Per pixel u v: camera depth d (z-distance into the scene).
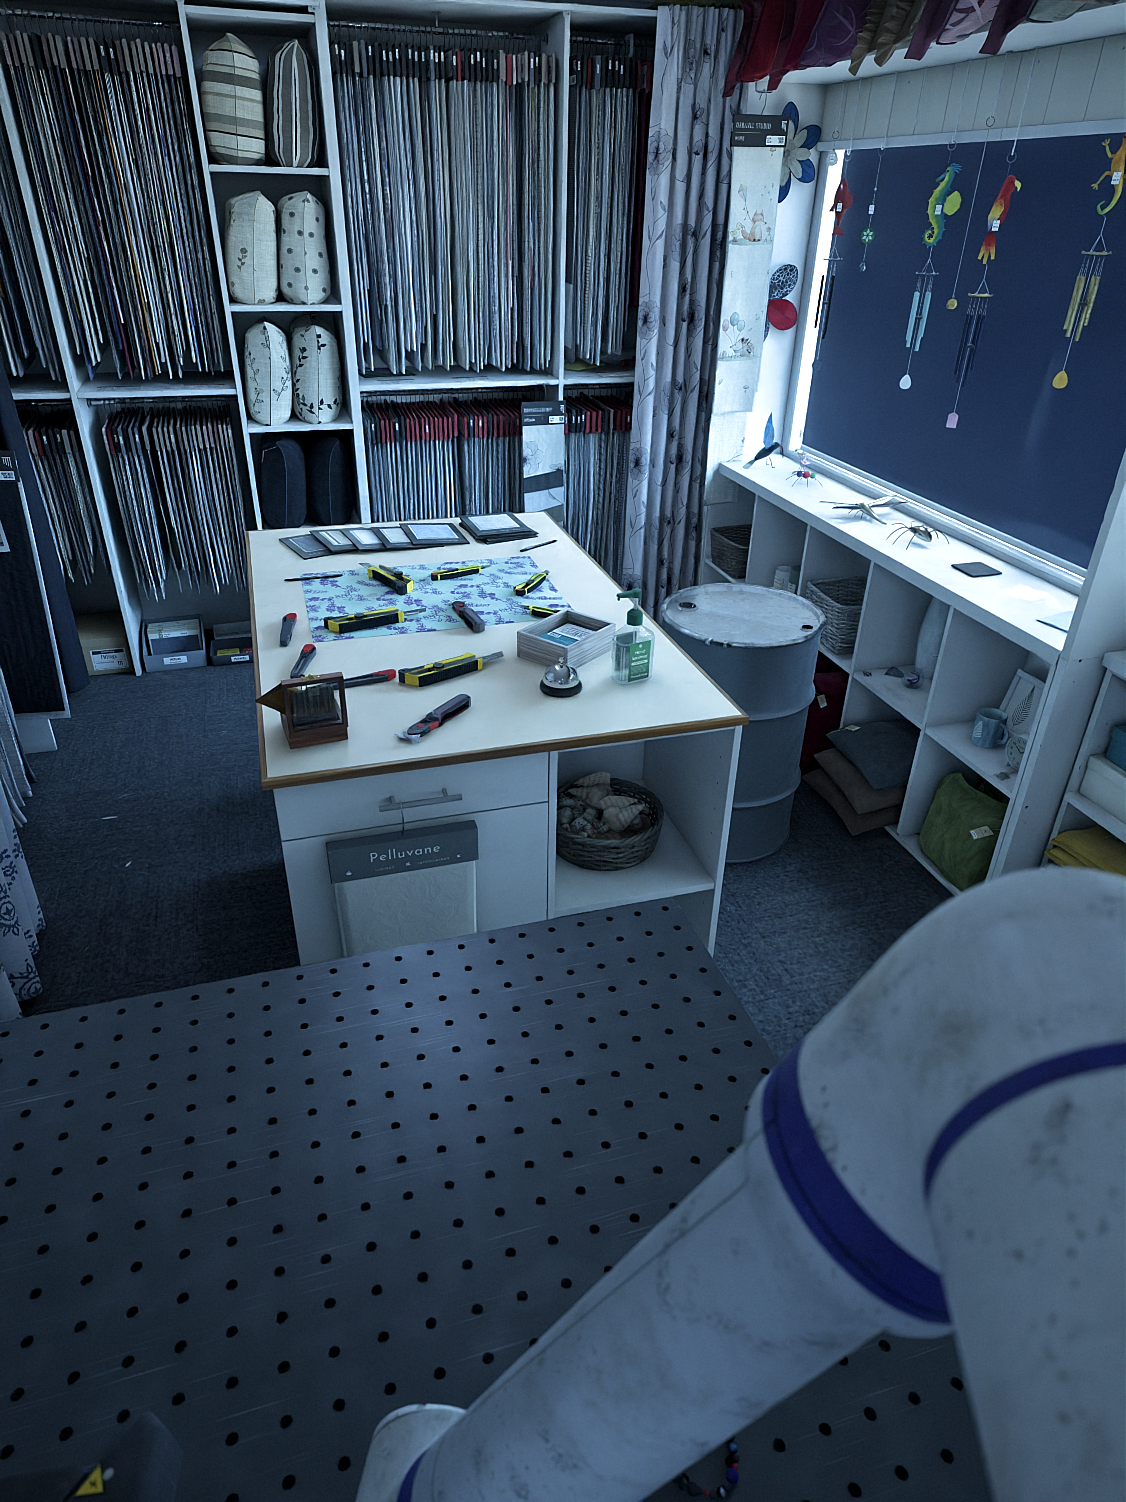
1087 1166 0.240
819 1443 0.935
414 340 3.731
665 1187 1.166
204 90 3.230
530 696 1.936
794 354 3.853
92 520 3.712
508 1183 1.166
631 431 4.046
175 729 3.630
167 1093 1.274
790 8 2.909
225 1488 0.896
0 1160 1.186
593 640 2.067
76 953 2.569
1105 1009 0.272
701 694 1.957
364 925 1.816
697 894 2.208
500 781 1.802
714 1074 1.316
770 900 2.809
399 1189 1.157
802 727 2.846
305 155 3.347
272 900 2.771
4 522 3.018
